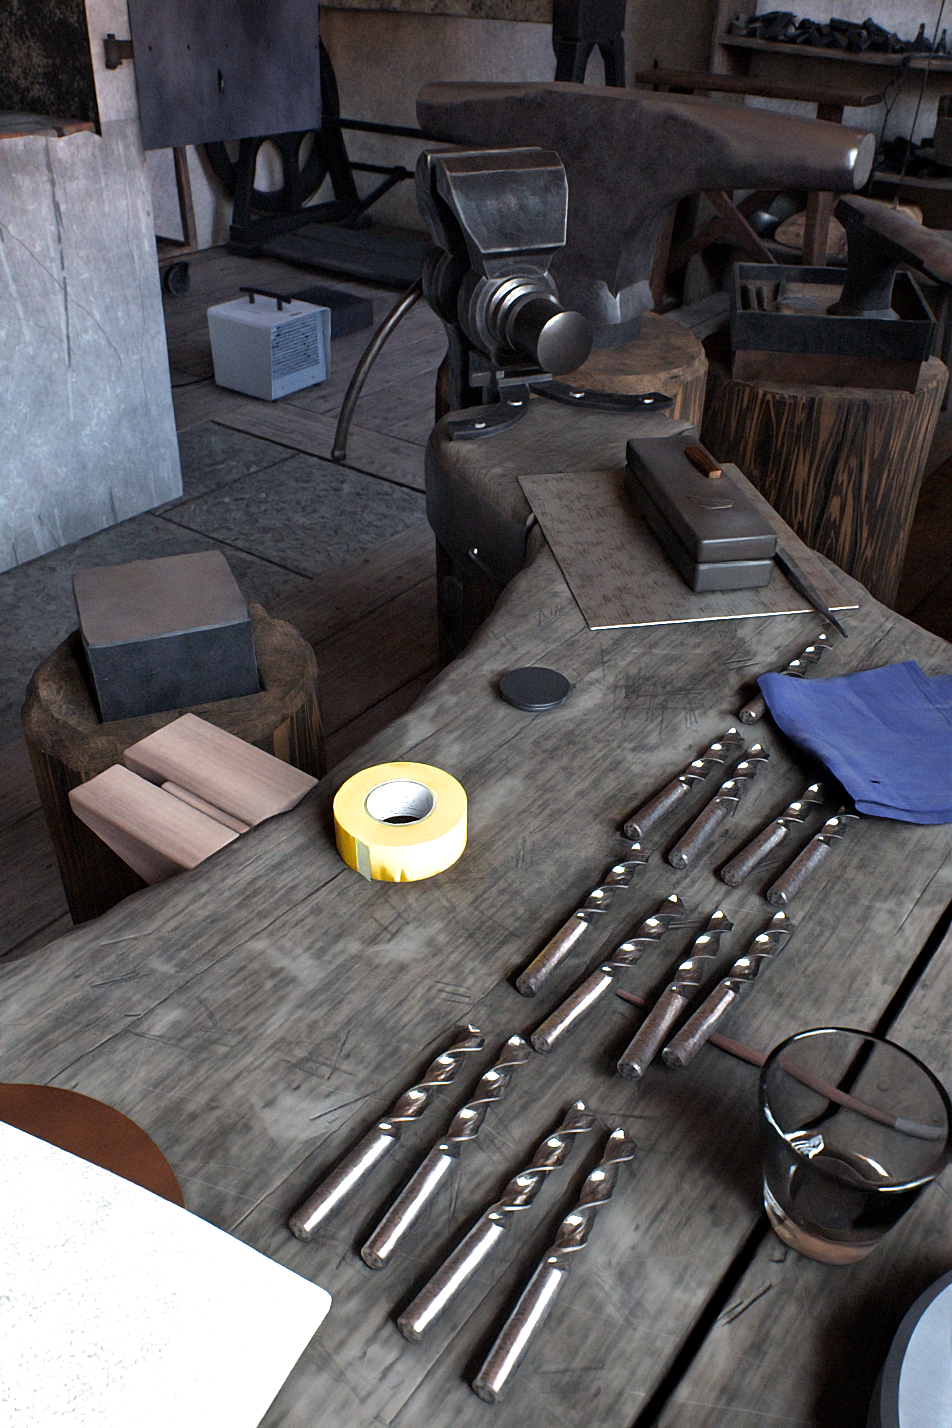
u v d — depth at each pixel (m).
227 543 2.570
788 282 1.834
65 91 2.281
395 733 0.624
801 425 1.647
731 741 0.605
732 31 3.604
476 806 0.574
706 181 1.266
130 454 2.589
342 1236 0.390
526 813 0.571
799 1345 0.362
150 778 0.606
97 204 2.308
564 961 0.486
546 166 1.002
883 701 0.647
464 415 1.007
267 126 2.609
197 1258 0.376
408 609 2.328
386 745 0.615
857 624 0.724
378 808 0.557
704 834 0.547
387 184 4.642
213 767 0.601
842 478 1.692
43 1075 0.441
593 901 0.512
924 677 0.663
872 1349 0.362
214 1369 0.349
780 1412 0.346
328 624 2.276
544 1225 0.394
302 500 2.740
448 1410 0.345
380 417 3.180
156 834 0.558
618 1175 0.410
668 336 1.483
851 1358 0.359
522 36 4.265
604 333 1.419
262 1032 0.459
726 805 0.570
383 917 0.512
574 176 1.344
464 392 1.156
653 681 0.668
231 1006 0.469
